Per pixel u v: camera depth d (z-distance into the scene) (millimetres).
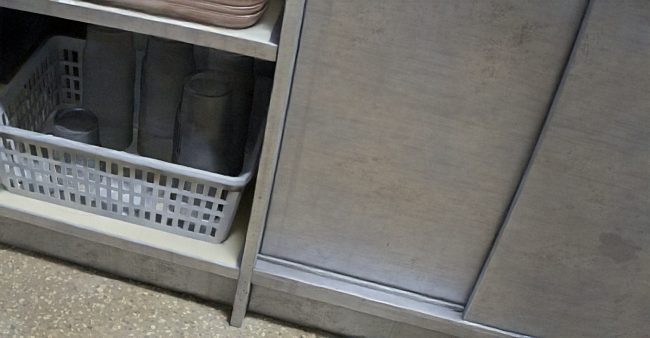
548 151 681
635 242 700
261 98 1037
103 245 1000
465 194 769
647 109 618
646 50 588
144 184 900
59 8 777
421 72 708
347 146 786
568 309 778
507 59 667
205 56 1028
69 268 1036
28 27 1408
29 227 1028
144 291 1009
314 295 887
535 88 673
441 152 750
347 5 695
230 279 960
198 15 732
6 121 974
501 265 777
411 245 832
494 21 651
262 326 968
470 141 731
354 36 711
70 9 773
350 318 931
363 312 918
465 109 713
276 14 762
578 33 626
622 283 733
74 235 962
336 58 732
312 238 874
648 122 624
